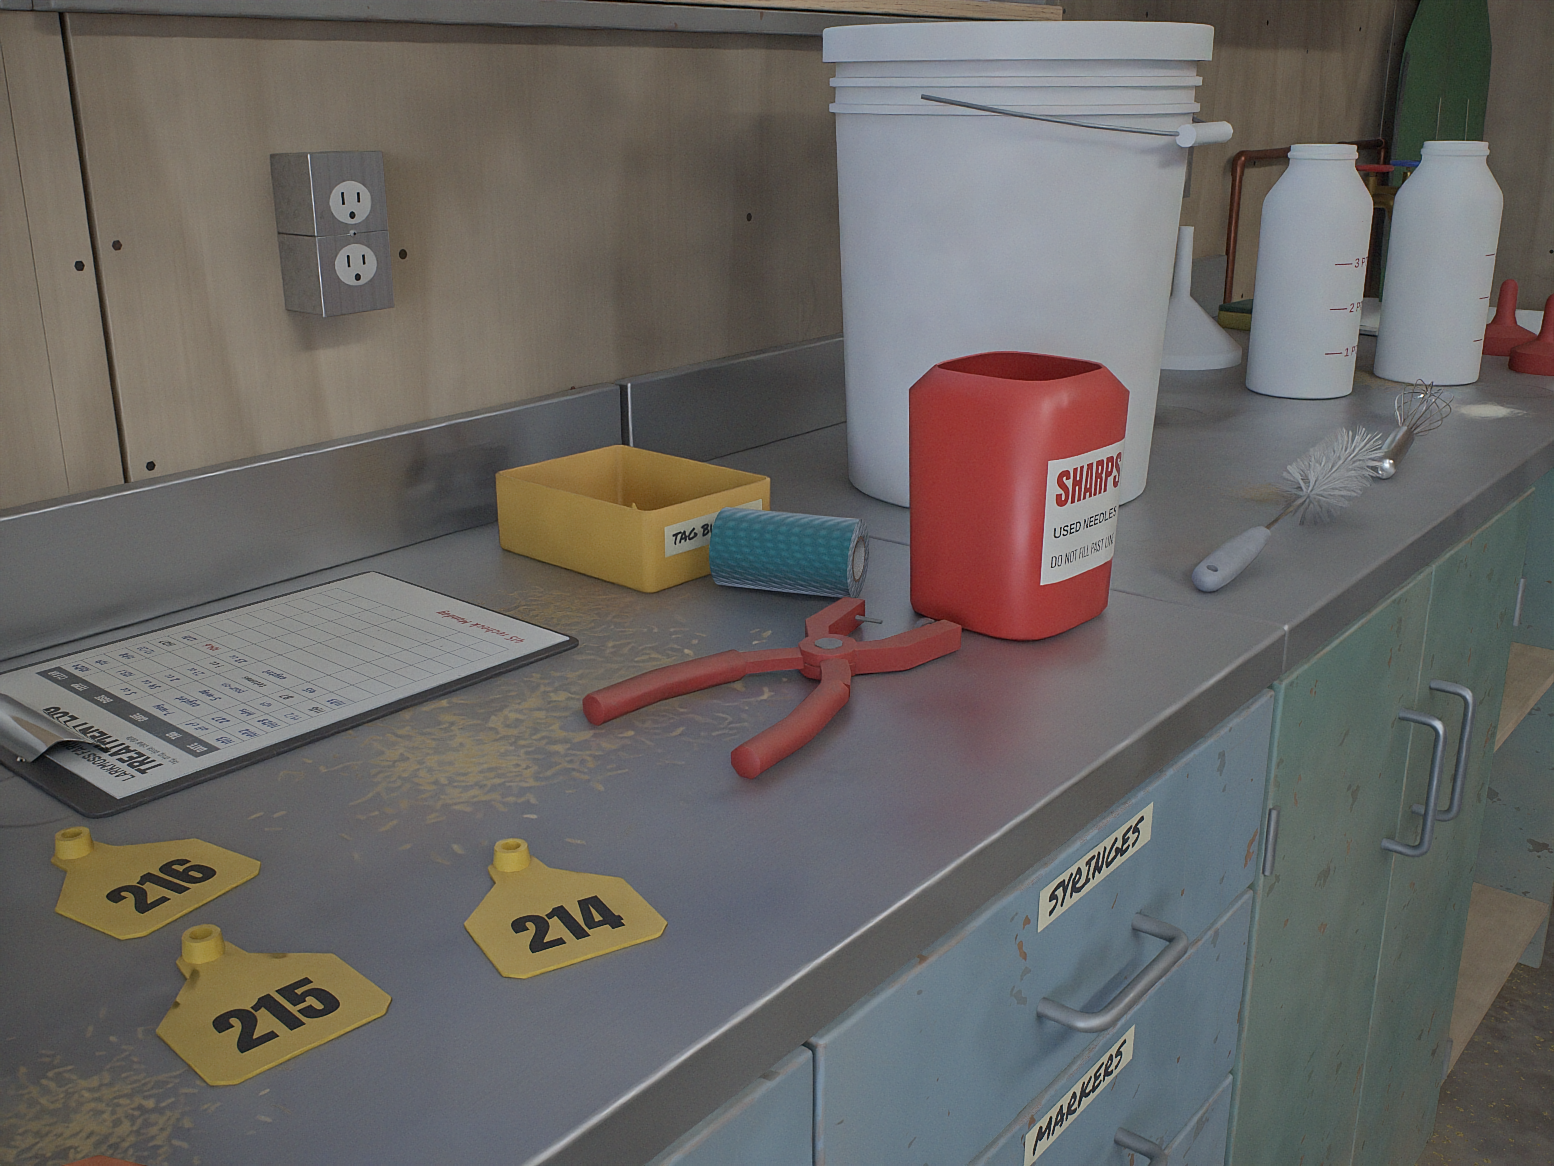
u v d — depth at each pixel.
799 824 0.730
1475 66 2.879
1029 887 0.762
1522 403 1.670
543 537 1.117
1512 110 2.990
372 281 1.067
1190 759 0.902
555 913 0.648
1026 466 0.921
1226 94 2.215
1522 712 1.911
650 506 1.221
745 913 0.652
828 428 1.560
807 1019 0.618
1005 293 1.170
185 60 0.979
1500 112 3.005
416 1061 0.554
